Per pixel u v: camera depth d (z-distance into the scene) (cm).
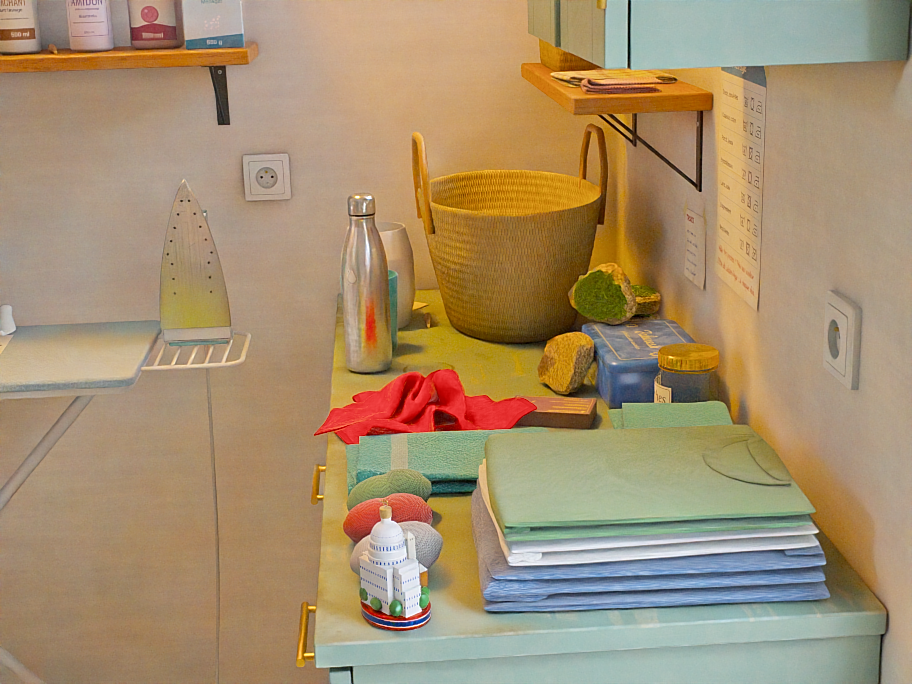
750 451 142.8
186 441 263.6
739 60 117.1
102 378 216.7
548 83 208.3
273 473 266.4
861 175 131.1
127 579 270.2
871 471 132.1
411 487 150.9
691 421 164.4
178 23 231.7
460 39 247.1
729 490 133.3
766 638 128.7
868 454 132.7
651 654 129.7
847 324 134.0
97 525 266.9
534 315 217.1
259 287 256.6
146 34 231.1
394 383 185.3
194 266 231.0
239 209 252.5
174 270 230.9
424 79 248.5
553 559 129.1
